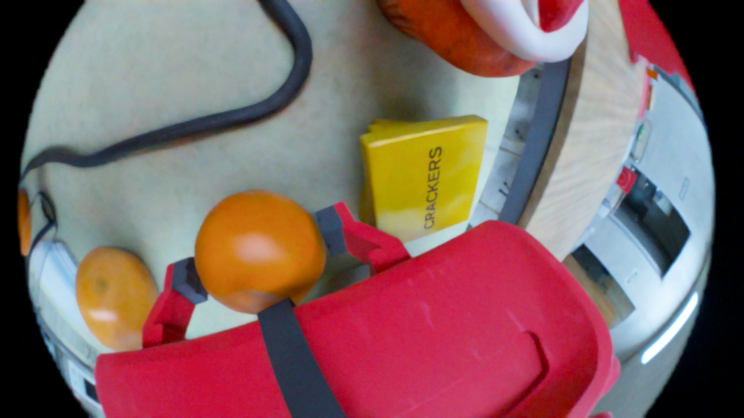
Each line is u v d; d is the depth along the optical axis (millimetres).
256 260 73
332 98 93
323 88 89
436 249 71
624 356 1299
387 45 84
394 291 60
